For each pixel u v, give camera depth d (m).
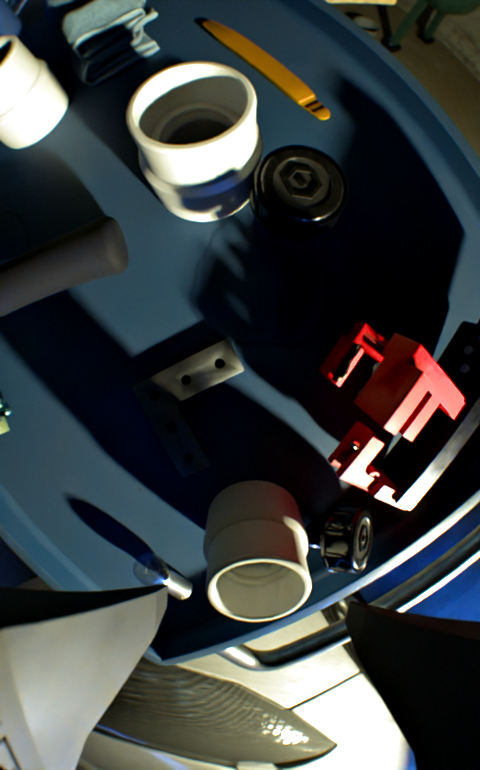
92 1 0.063
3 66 0.060
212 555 0.124
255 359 0.156
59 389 0.154
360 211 0.142
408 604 0.182
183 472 0.161
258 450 0.165
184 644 0.186
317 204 0.107
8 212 0.130
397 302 0.153
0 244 0.134
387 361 0.104
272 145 0.133
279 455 0.167
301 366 0.158
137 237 0.140
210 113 0.099
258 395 0.159
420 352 0.096
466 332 0.145
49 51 0.102
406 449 0.151
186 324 0.151
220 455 0.165
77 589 0.169
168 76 0.074
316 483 0.171
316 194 0.106
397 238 0.146
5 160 0.122
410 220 0.144
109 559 0.178
